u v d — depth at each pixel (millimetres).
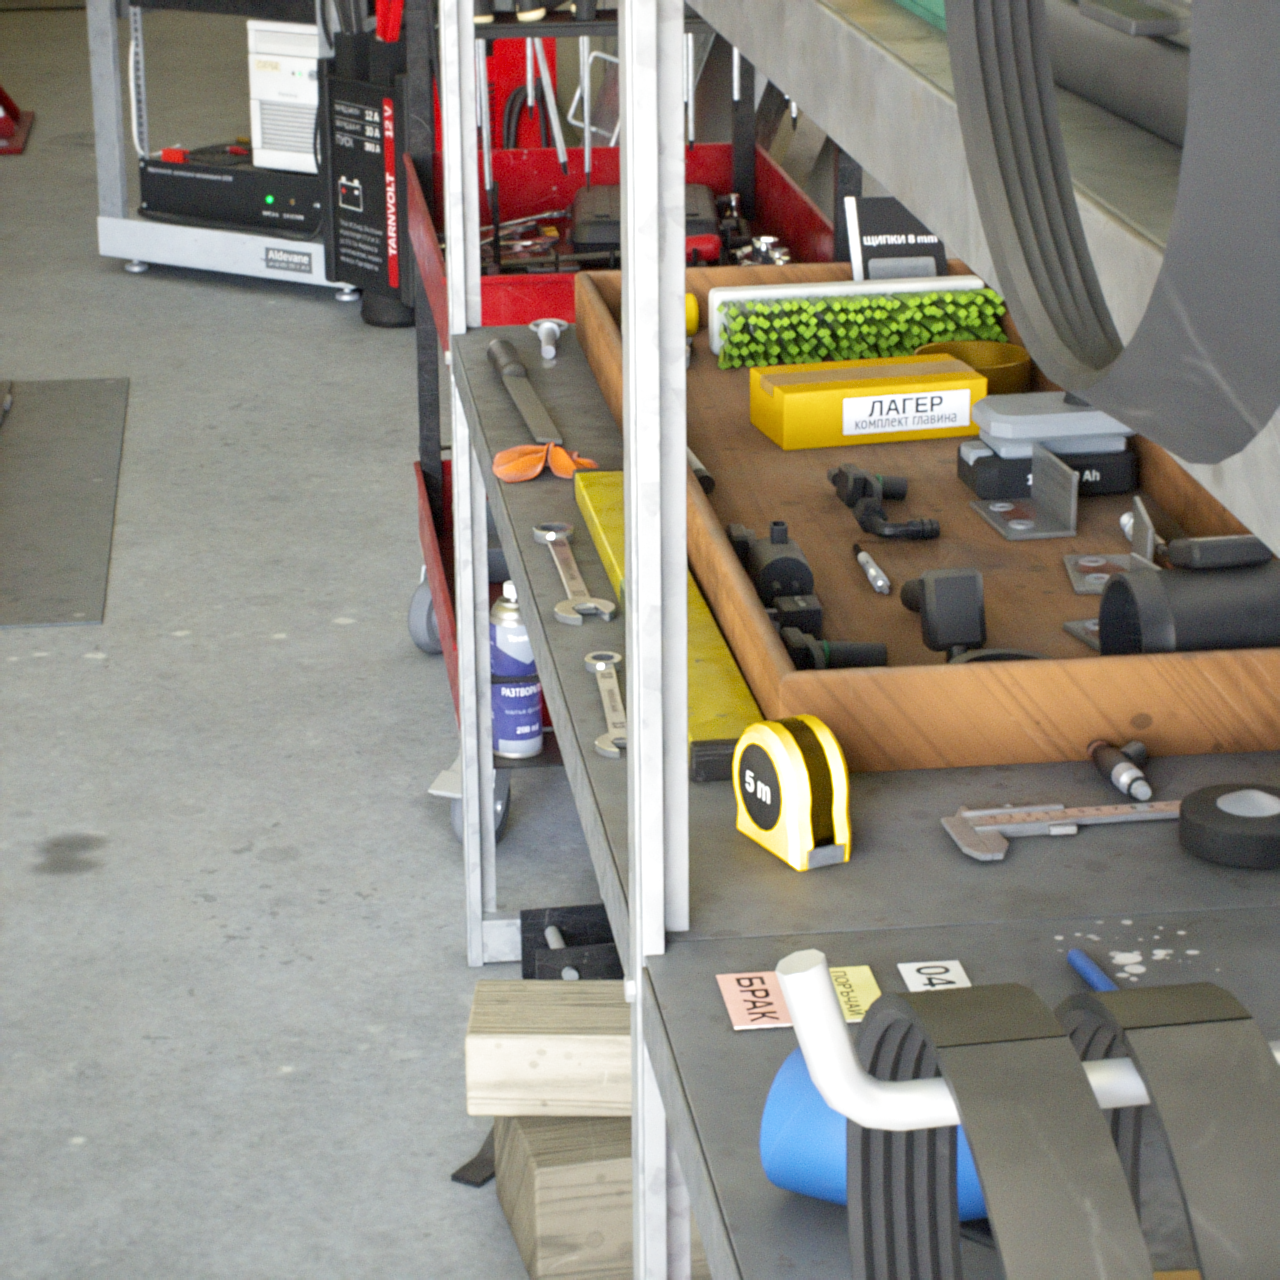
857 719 1846
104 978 3102
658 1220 1665
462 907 3257
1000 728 1859
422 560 4390
